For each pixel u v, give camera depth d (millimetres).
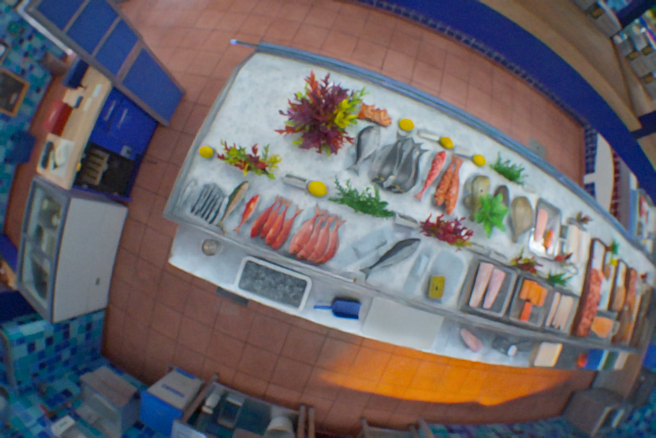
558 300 1094
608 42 306
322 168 1196
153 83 1781
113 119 1584
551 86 397
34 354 1057
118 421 1211
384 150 1155
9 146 1923
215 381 2074
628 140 326
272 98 1219
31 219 1402
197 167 1158
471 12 349
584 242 1096
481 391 2054
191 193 1137
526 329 1099
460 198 1188
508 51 390
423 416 2042
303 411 1924
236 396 1879
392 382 2077
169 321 2113
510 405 2027
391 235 1140
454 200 1122
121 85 1444
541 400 2015
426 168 1195
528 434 1616
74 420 1024
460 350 1229
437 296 1093
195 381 1976
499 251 1131
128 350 2083
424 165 1198
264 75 1229
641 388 906
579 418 1541
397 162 1117
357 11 2342
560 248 1166
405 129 1180
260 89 1223
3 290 1383
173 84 2045
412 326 1222
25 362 941
